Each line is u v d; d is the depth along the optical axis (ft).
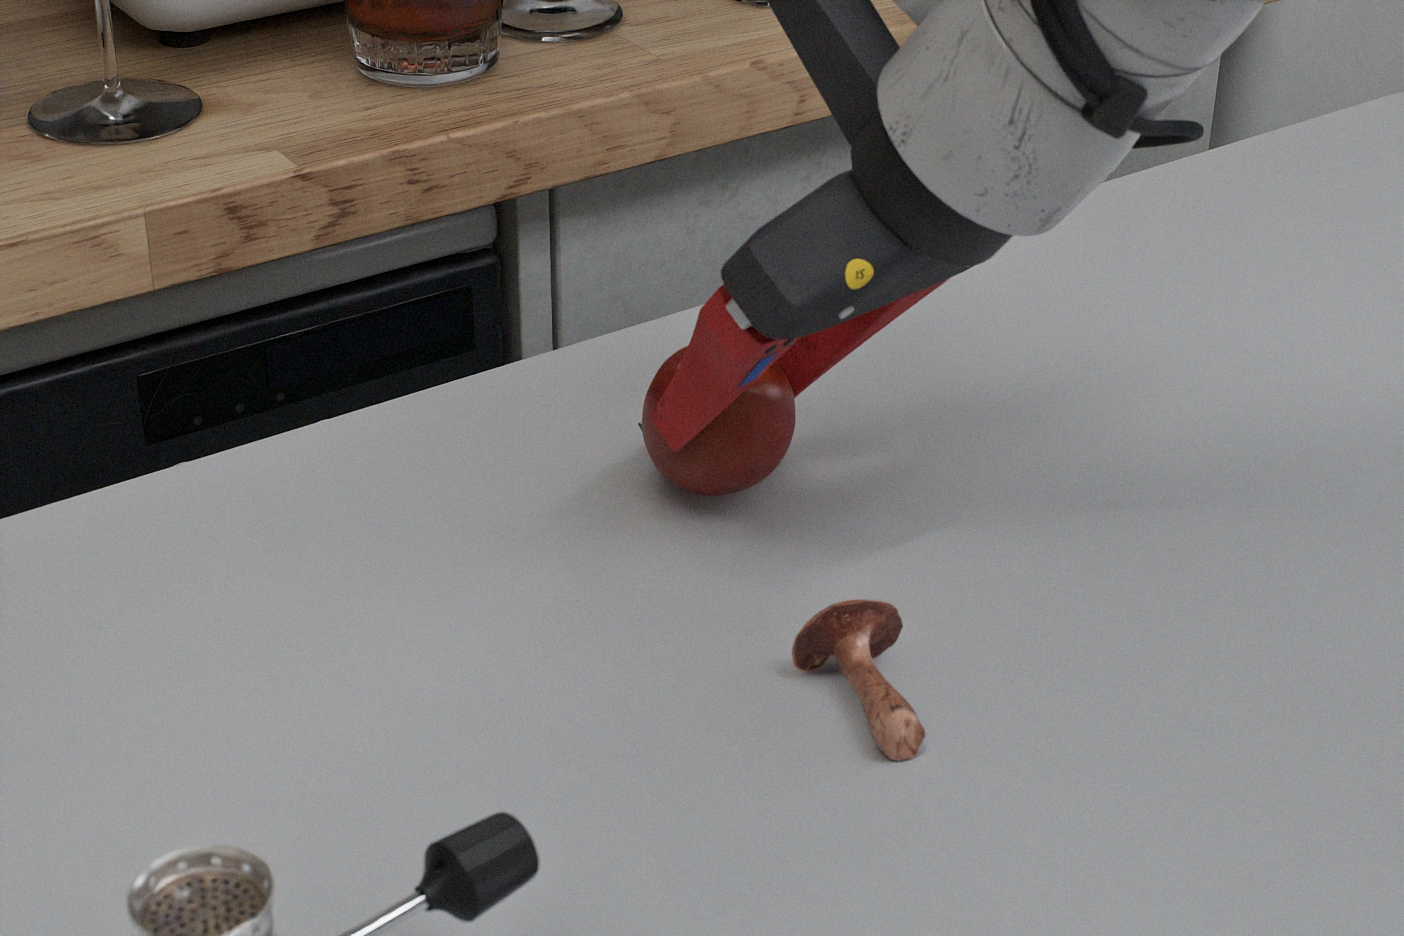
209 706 2.416
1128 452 2.901
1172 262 3.385
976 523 2.750
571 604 2.590
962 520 2.755
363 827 2.249
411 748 2.358
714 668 2.486
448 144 3.188
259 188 3.045
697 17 3.611
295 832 2.241
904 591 2.621
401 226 3.204
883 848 2.231
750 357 2.401
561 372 3.066
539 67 3.413
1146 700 2.446
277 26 3.552
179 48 3.463
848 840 2.241
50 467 3.219
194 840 2.229
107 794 2.288
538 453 2.880
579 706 2.424
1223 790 2.315
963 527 2.741
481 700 2.431
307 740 2.368
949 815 2.276
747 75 3.445
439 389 3.021
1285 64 4.361
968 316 3.225
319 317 3.371
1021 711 2.426
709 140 3.457
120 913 2.137
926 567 2.665
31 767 2.324
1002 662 2.503
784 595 2.611
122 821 2.252
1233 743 2.383
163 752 2.347
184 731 2.378
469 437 2.913
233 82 3.345
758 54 3.472
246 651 2.503
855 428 2.945
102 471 3.271
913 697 2.445
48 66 3.392
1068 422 2.966
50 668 2.471
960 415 2.978
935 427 2.950
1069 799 2.300
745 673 2.479
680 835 2.244
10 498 3.203
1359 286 3.323
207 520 2.734
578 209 3.537
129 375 3.228
